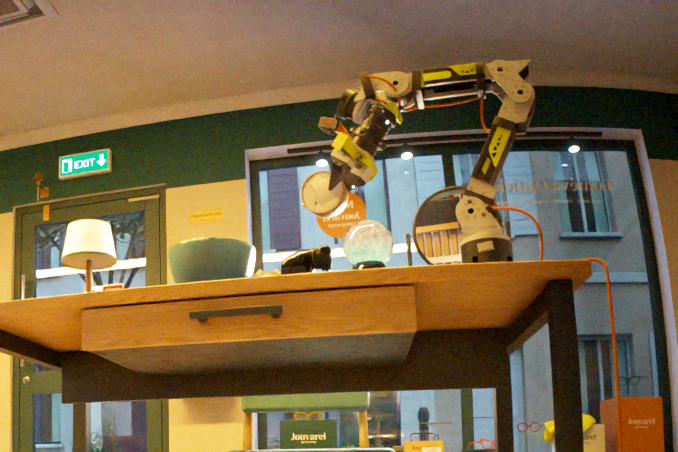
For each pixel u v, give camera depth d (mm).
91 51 3547
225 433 3997
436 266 1090
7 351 1541
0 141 4555
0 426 4496
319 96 3866
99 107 4170
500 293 1148
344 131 1337
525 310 1248
